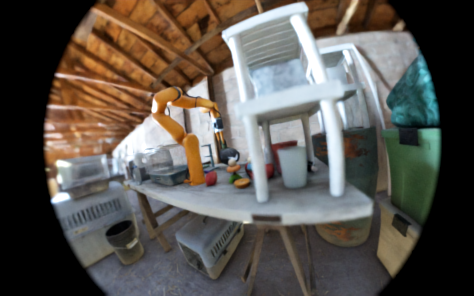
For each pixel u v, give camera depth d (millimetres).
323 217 215
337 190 246
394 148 320
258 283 495
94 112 2246
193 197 445
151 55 1444
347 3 690
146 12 807
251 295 418
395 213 272
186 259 667
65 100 764
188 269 623
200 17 1080
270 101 287
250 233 1026
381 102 895
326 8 862
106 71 1369
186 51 1281
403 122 254
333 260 486
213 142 1955
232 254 783
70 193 393
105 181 733
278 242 831
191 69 1931
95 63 1089
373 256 348
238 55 324
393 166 334
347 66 1042
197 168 634
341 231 576
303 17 234
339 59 655
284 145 518
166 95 519
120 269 451
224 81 1783
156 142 2703
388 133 341
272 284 470
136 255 617
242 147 1749
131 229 683
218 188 522
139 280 425
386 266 235
